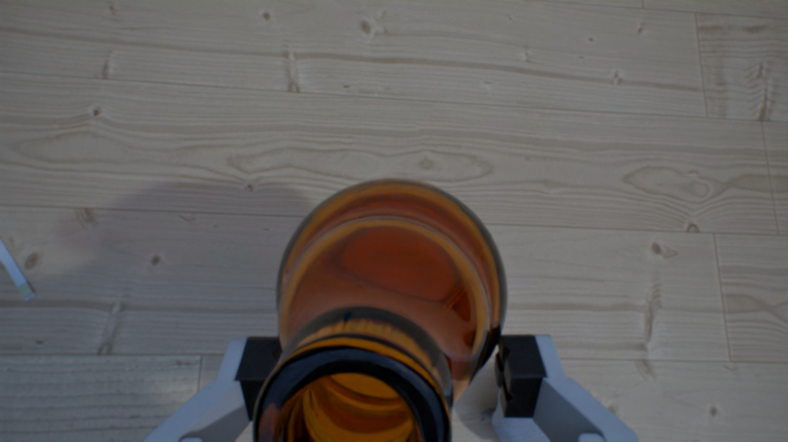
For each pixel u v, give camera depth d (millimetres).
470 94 394
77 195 345
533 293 365
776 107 421
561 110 399
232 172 360
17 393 316
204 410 127
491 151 385
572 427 131
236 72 376
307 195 362
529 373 138
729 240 391
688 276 381
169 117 363
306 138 371
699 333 373
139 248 342
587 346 361
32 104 355
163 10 380
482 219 373
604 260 377
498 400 327
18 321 325
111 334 329
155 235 345
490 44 405
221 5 386
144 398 323
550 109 399
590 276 373
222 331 336
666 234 387
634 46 419
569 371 356
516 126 392
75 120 356
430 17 404
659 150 401
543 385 137
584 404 129
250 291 344
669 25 427
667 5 431
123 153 354
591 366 359
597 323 366
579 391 132
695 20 431
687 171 400
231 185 358
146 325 332
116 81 365
